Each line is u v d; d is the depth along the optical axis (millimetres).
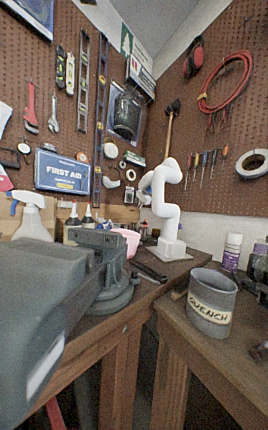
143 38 1009
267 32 542
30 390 106
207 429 521
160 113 1030
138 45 1026
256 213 562
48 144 635
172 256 585
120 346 322
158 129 1046
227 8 662
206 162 715
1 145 583
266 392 188
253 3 580
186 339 272
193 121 803
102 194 953
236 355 234
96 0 787
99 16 810
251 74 547
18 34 575
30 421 487
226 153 632
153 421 373
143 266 501
